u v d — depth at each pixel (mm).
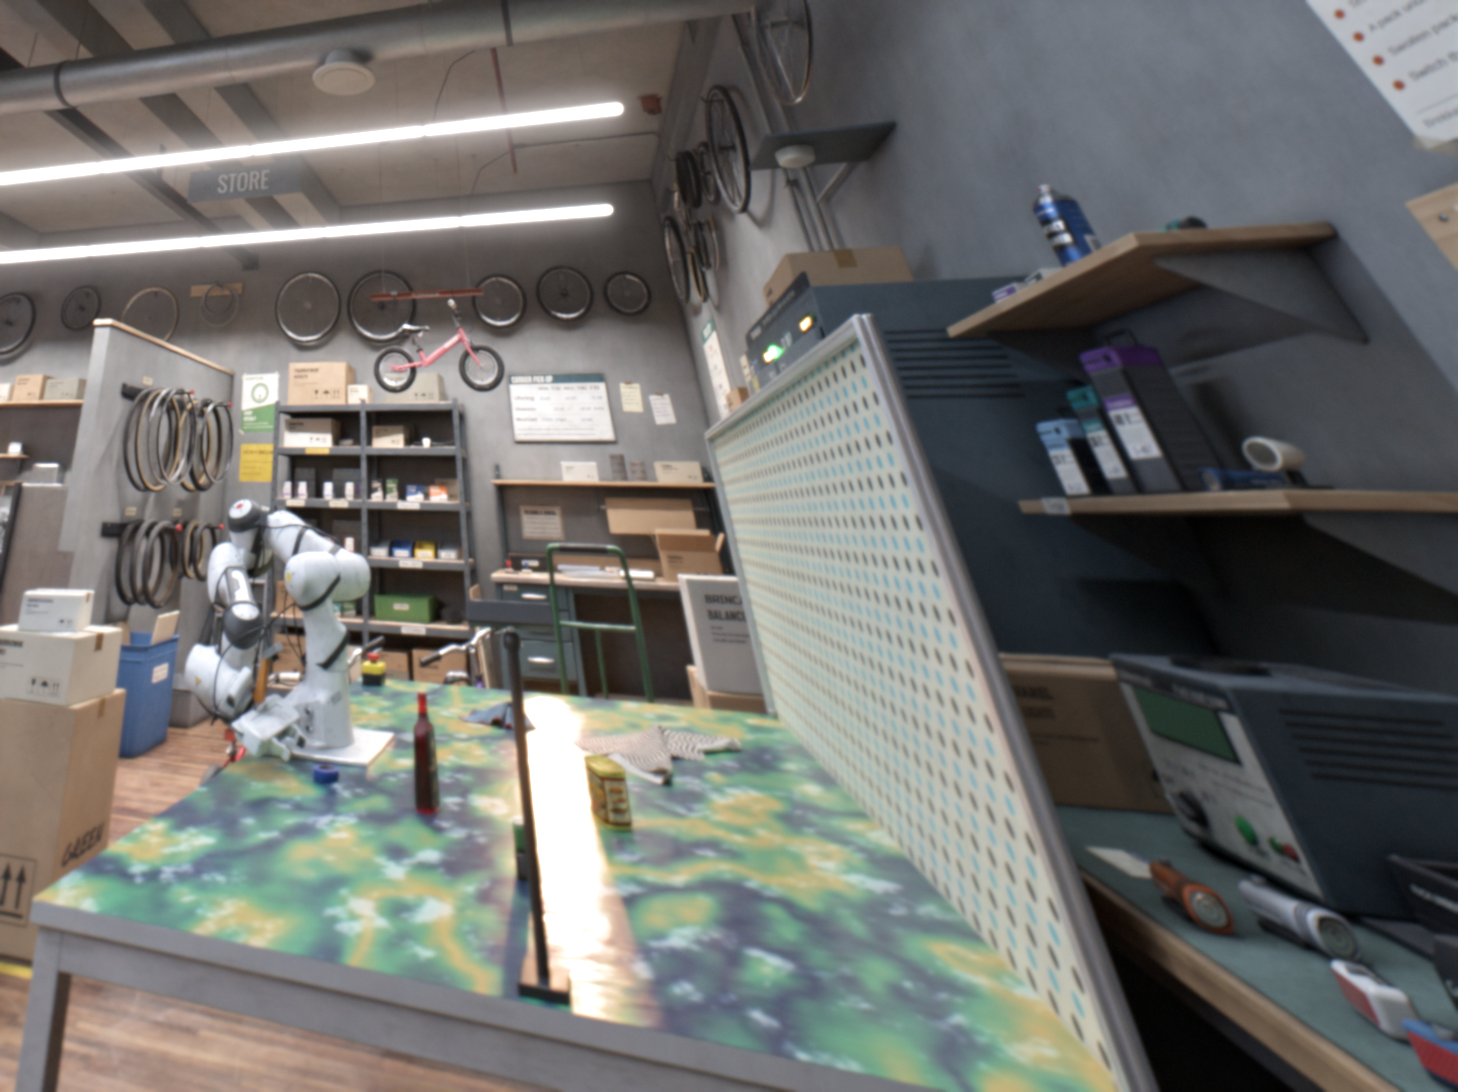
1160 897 819
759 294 3925
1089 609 1420
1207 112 1218
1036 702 1145
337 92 3674
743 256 4130
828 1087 774
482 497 6007
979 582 1483
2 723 2693
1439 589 983
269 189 4181
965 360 1666
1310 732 838
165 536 5590
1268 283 1083
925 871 1210
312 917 1038
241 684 1662
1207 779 916
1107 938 905
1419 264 954
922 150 2109
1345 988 631
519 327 6574
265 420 6832
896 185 2288
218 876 1146
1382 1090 546
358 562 2003
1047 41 1558
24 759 2615
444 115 5888
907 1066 783
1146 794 1076
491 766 1688
